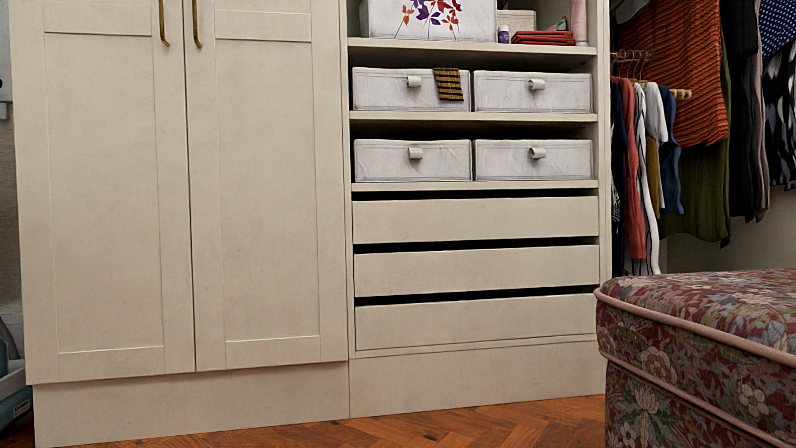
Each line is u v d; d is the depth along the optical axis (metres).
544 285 1.186
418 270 1.129
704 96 1.331
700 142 1.352
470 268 1.151
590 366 1.215
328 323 1.075
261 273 1.052
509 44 1.157
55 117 0.974
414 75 1.131
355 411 1.114
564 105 1.199
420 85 1.104
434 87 1.141
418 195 1.479
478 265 1.155
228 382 1.063
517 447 0.959
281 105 1.050
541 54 1.185
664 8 1.489
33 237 0.968
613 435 0.621
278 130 1.051
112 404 1.023
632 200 1.253
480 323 1.159
